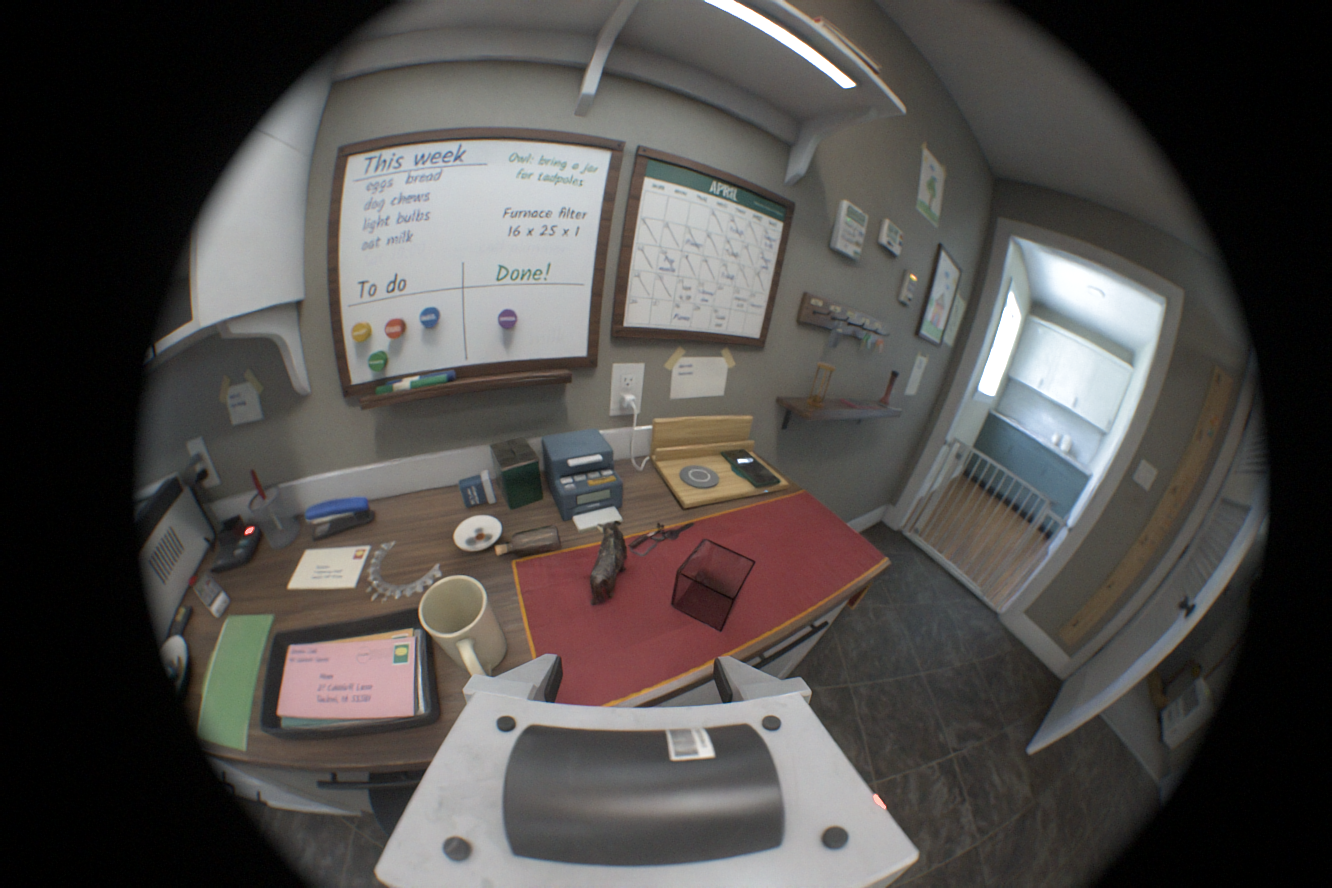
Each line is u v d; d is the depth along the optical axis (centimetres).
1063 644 95.6
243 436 20.4
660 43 21.8
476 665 22.9
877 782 69.3
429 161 22.5
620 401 66.4
